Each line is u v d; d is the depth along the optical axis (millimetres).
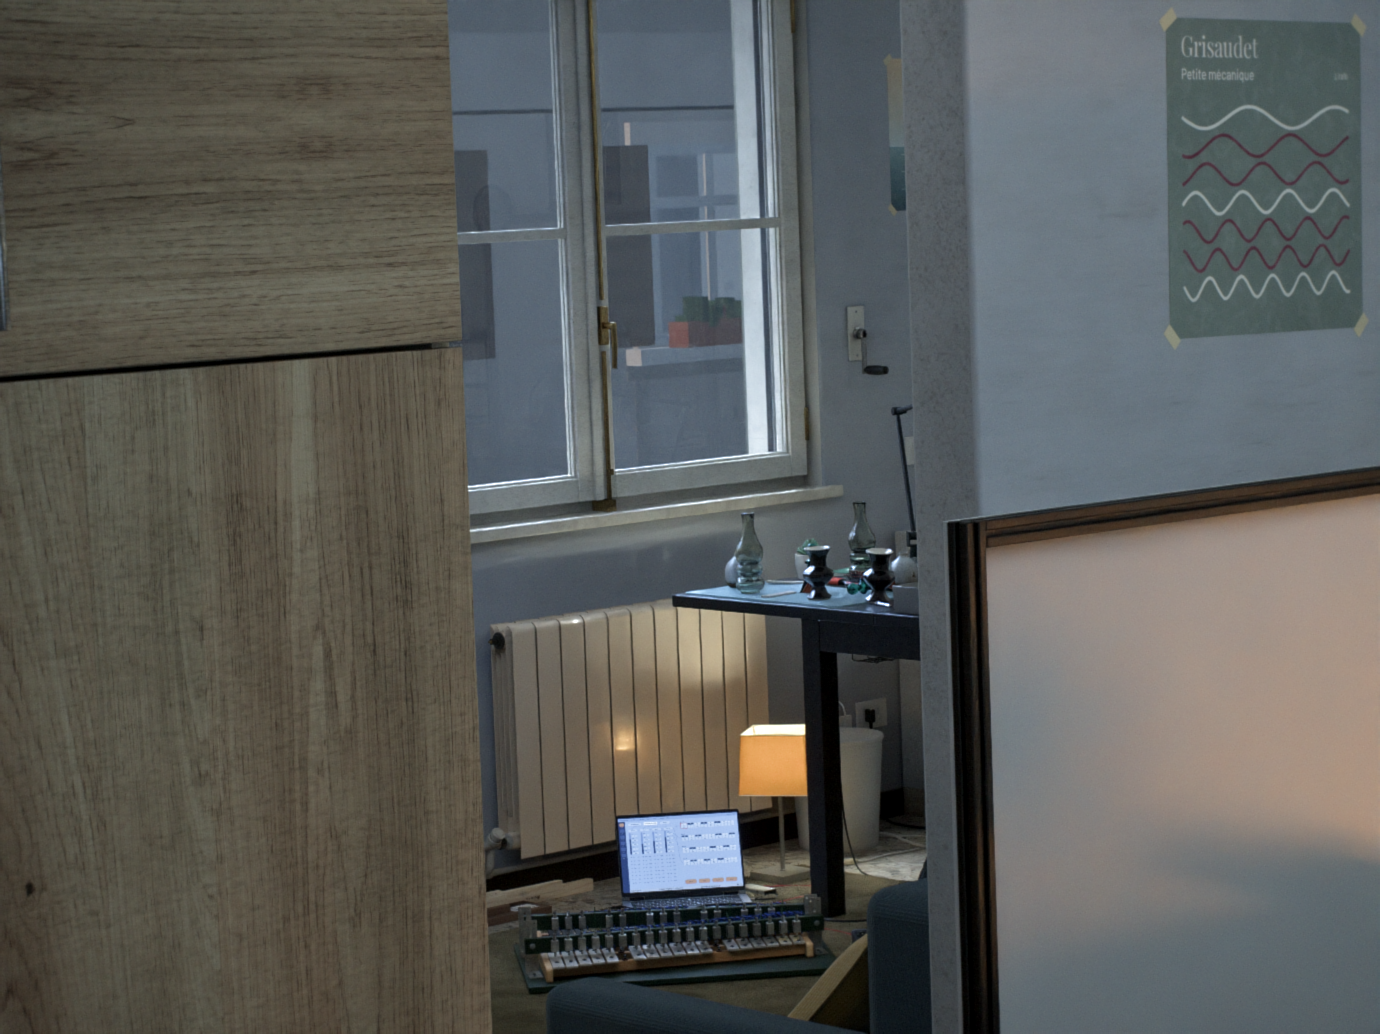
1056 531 3873
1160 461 4886
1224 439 4979
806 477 9769
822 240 9674
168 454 2603
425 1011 2793
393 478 2747
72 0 2529
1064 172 4722
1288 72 5039
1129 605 4000
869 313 9812
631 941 8067
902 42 4661
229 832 2656
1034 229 4687
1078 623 3947
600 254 9148
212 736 2641
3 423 2506
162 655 2607
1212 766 4107
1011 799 3891
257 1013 2681
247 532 2654
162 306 2593
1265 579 4152
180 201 2600
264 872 2680
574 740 8974
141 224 2577
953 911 4742
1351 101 5143
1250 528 4130
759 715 9417
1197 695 4084
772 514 9591
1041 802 3922
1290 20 5038
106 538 2569
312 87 2677
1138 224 4831
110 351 2564
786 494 9575
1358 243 5170
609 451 9200
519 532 8936
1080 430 4768
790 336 9646
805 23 9607
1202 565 4078
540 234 9029
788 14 9586
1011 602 3875
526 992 7918
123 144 2564
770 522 9587
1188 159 4896
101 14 2546
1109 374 4804
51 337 2530
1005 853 3889
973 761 3807
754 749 8990
